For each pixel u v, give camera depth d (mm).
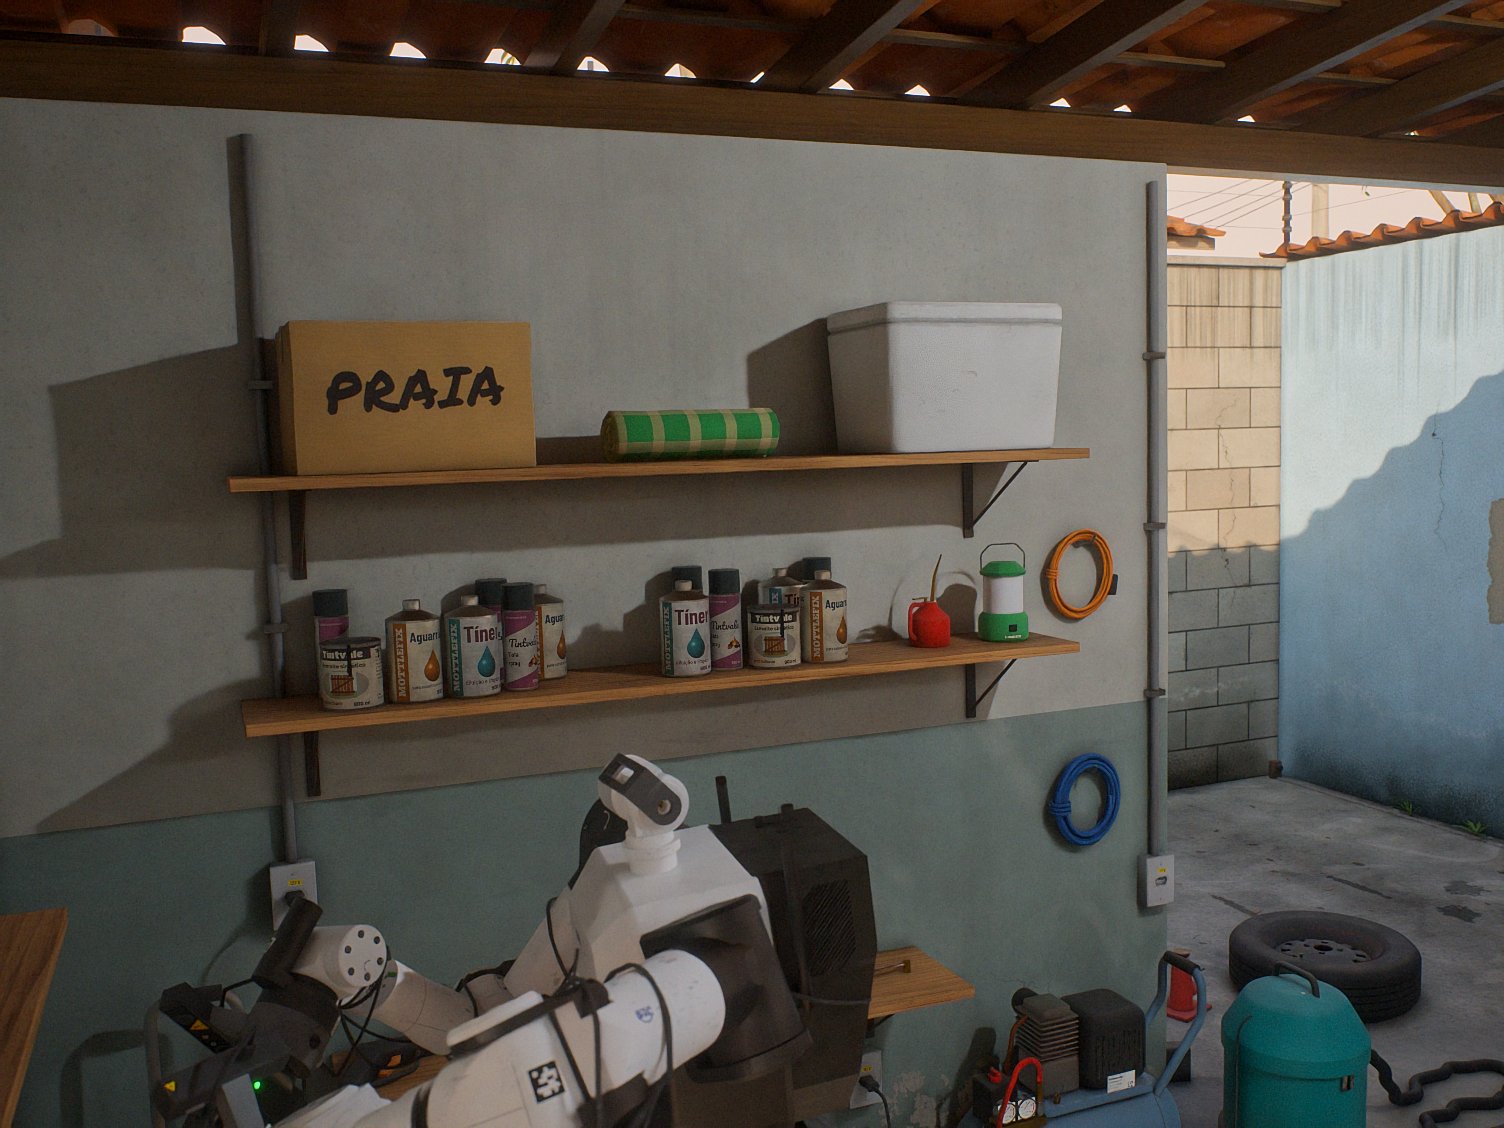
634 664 2818
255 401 2514
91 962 2482
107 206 2395
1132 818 3351
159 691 2490
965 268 3054
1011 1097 2970
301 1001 1412
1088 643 3260
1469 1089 3656
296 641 2575
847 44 2672
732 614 2697
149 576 2469
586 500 2766
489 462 2404
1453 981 4366
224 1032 1474
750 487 2899
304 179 2515
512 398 2413
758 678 2655
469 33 2802
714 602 2697
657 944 1261
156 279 2434
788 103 2890
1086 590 3245
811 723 2998
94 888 2474
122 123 2393
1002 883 3221
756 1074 1206
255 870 2579
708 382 2845
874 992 2879
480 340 2380
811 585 2764
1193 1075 3796
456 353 2365
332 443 2292
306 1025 1404
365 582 2614
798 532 2950
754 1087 1396
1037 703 3218
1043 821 3251
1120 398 3239
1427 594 6099
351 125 2539
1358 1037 3187
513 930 2779
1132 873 3364
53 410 2388
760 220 2860
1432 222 5939
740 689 2927
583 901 1466
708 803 2920
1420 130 4065
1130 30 2700
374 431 2318
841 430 2892
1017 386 2777
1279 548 6929
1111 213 3189
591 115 2733
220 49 2720
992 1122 2927
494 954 2768
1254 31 3071
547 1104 995
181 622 2495
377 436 2321
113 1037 2506
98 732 2457
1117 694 3304
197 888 2542
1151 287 3225
